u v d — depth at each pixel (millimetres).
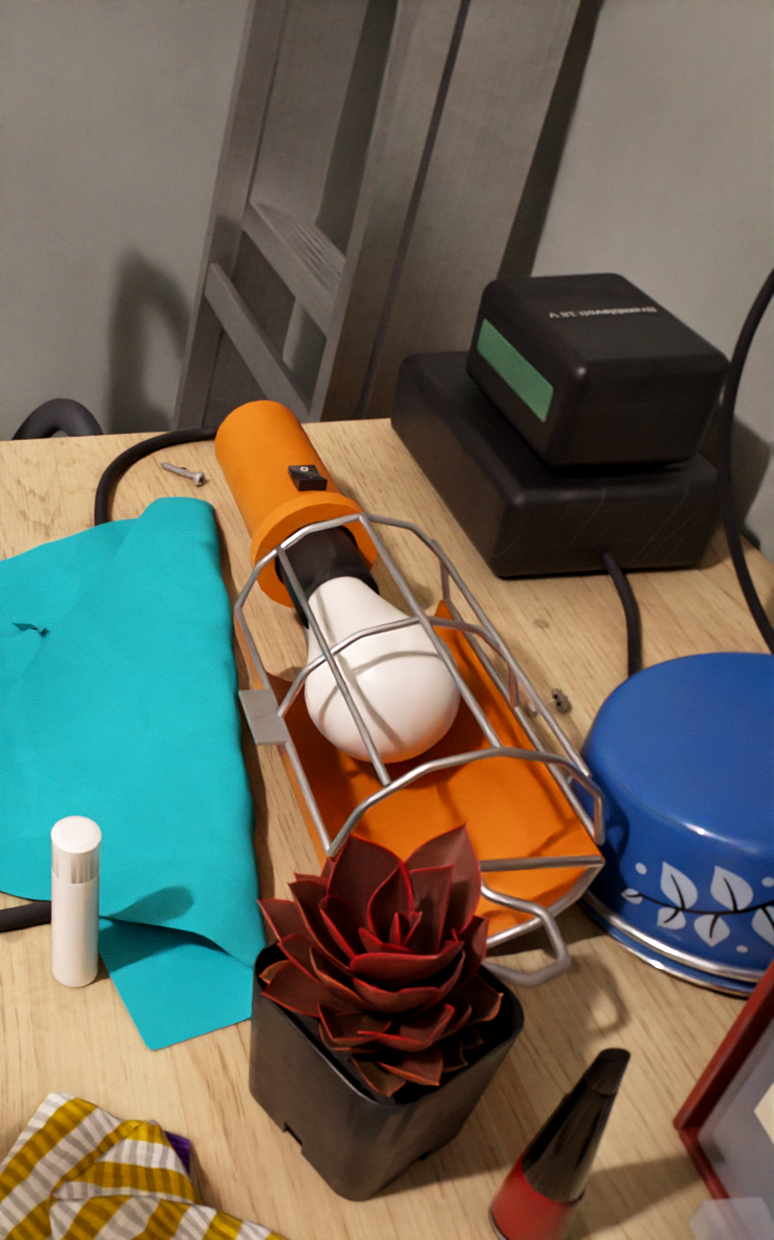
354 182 1154
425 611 566
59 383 1445
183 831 441
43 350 1416
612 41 702
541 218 798
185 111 1254
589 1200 341
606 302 572
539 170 796
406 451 689
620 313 561
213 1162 353
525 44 706
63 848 361
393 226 767
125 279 1367
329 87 1032
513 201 761
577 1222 336
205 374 1204
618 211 707
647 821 380
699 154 628
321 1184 347
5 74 1221
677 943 391
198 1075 376
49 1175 334
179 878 420
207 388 1215
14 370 1430
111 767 482
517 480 560
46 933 423
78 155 1276
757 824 363
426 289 791
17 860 449
